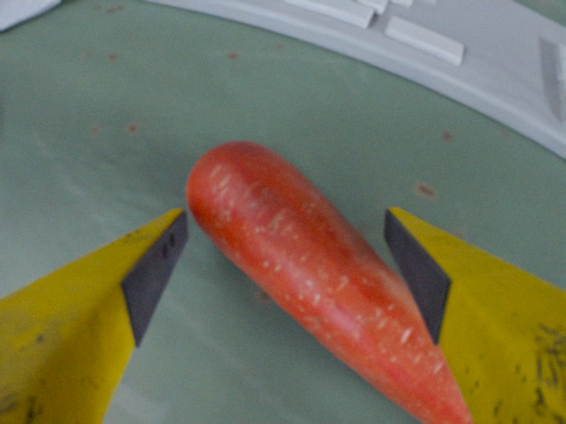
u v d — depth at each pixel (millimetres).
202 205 126
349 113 191
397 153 182
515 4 239
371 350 113
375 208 169
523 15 233
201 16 219
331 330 117
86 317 65
